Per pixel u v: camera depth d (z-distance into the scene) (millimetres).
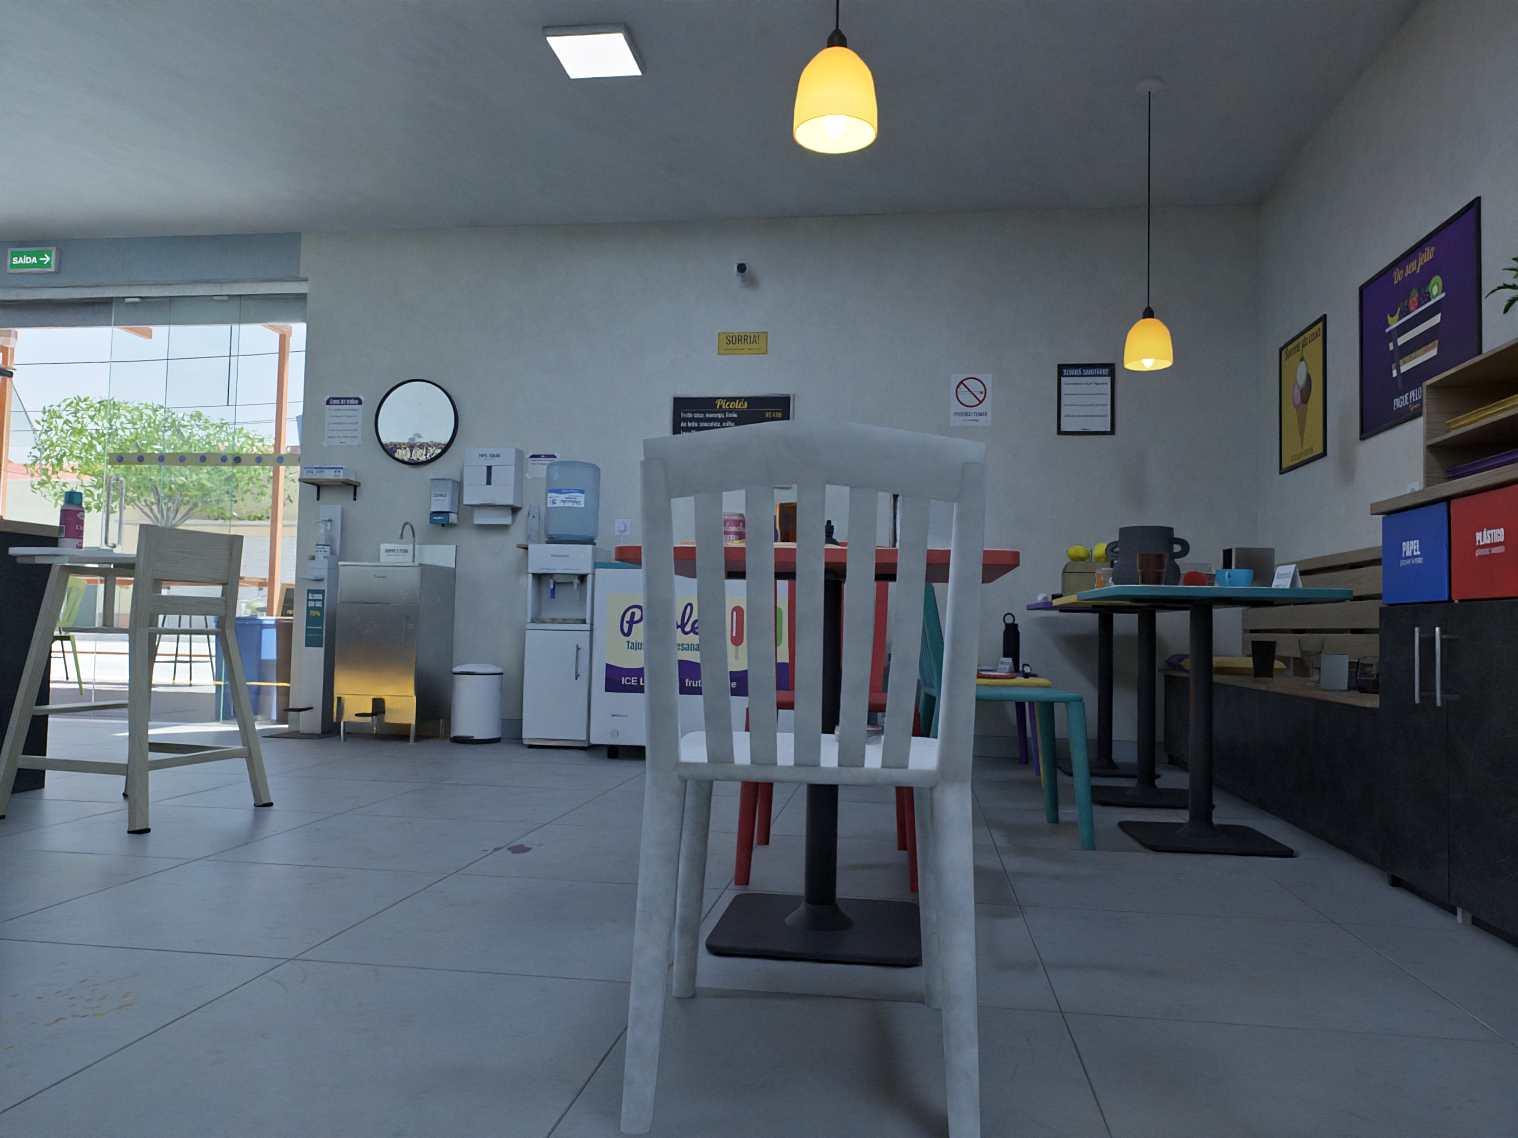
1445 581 2323
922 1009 1678
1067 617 5104
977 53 3826
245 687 3354
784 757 1396
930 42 3762
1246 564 3283
